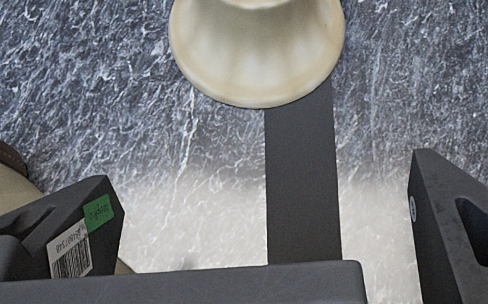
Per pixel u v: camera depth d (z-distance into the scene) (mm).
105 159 231
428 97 237
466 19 248
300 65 228
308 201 224
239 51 217
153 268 217
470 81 239
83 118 237
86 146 233
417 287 213
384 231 220
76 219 112
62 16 253
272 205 223
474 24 247
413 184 129
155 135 234
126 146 233
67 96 240
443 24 248
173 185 227
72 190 124
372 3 252
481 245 116
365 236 219
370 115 235
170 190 226
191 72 236
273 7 195
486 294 97
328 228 220
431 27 247
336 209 222
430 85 239
